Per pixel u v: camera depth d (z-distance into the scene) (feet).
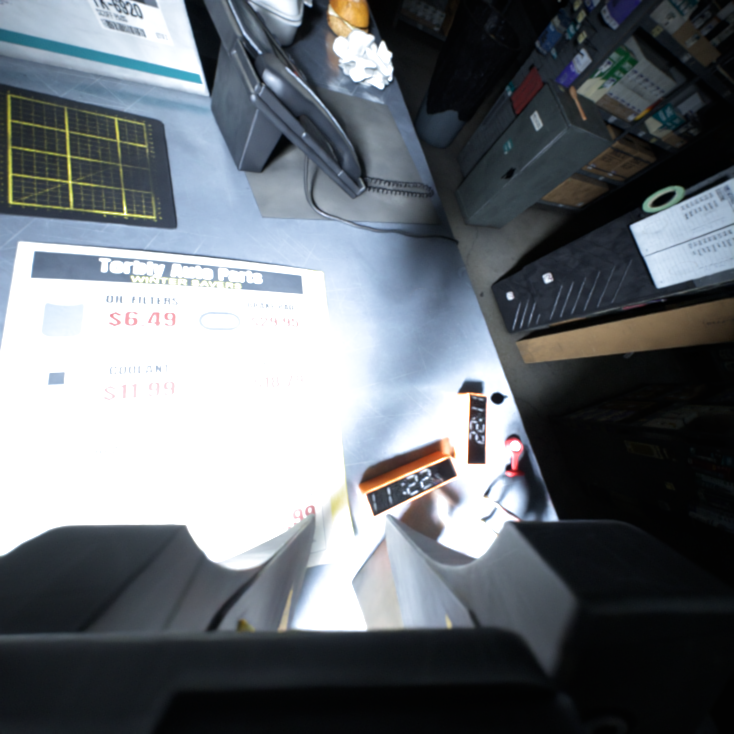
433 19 7.572
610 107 5.086
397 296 1.256
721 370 8.705
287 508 0.852
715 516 3.664
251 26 0.782
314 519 0.354
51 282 0.769
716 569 7.163
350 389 1.052
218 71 0.971
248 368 0.906
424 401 1.171
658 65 4.572
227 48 0.733
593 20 4.077
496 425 1.296
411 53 7.621
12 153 0.812
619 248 3.820
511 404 1.369
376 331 1.164
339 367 1.057
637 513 5.017
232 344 0.904
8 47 0.858
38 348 0.725
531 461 1.326
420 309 1.291
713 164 8.858
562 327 7.170
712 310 3.438
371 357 1.123
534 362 6.020
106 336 0.781
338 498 0.928
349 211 1.259
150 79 1.025
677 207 3.131
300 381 0.970
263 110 0.762
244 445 0.845
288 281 1.047
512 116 5.548
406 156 1.516
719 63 4.480
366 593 0.807
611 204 10.494
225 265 0.960
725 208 2.817
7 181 0.790
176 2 0.850
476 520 1.125
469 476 1.165
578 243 4.288
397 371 1.155
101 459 0.712
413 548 0.215
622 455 4.831
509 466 1.264
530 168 4.958
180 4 0.856
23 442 0.671
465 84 5.435
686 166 9.398
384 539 0.956
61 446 0.692
